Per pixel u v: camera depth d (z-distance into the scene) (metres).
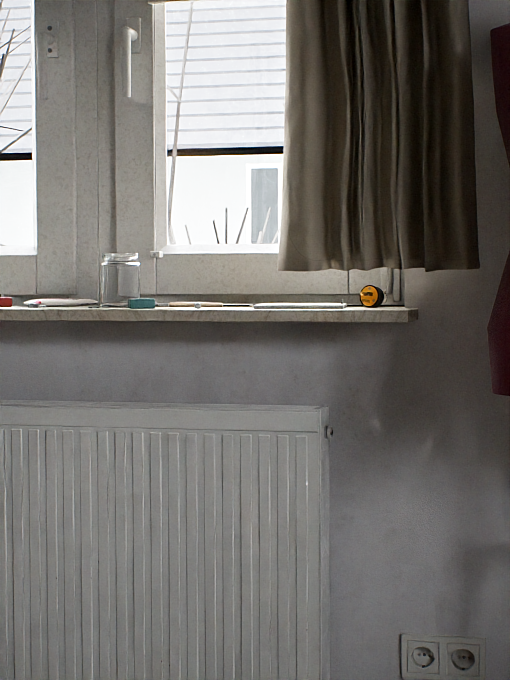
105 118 2.872
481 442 2.571
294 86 2.459
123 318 2.592
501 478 2.566
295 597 2.562
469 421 2.575
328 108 2.501
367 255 2.463
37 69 2.822
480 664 2.582
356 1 2.404
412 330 2.592
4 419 2.679
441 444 2.589
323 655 2.570
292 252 2.479
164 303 2.714
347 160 2.443
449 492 2.589
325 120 2.497
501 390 2.212
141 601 2.630
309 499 2.548
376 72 2.486
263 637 2.577
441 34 2.430
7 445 2.683
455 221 2.427
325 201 2.517
